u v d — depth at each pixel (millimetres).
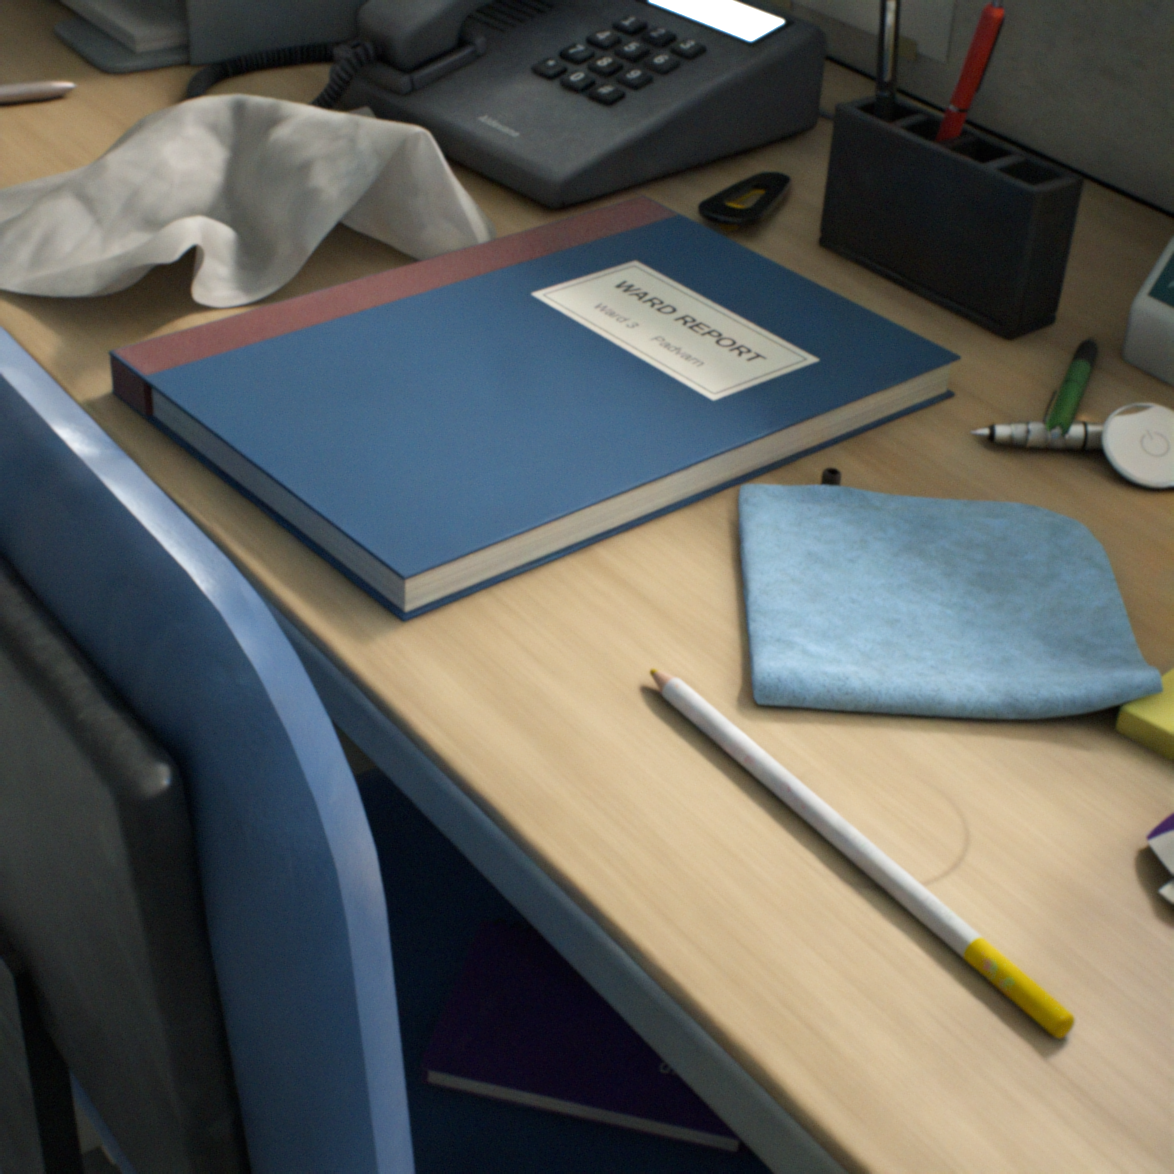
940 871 637
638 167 1060
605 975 617
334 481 775
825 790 668
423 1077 909
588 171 1036
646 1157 881
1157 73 1068
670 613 748
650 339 887
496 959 960
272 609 747
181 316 926
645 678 714
